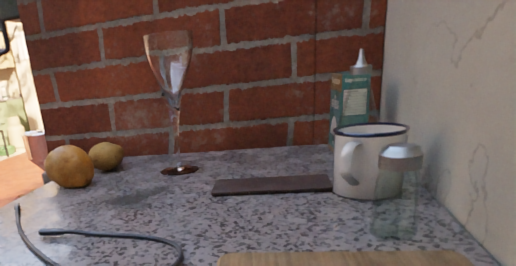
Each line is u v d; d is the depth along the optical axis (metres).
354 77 0.653
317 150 0.777
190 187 0.640
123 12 0.852
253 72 0.830
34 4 0.896
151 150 0.955
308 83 0.810
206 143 0.913
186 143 0.925
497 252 0.337
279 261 0.332
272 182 0.587
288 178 0.596
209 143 0.911
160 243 0.442
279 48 0.800
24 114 7.726
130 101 0.923
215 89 0.863
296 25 0.776
